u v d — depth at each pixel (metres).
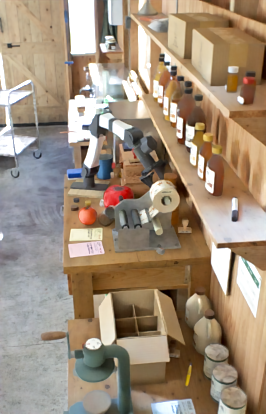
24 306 3.194
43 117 6.439
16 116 6.374
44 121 6.466
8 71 6.111
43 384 2.617
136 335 1.814
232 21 1.639
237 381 1.831
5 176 5.047
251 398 1.679
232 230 1.354
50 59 6.099
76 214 2.411
